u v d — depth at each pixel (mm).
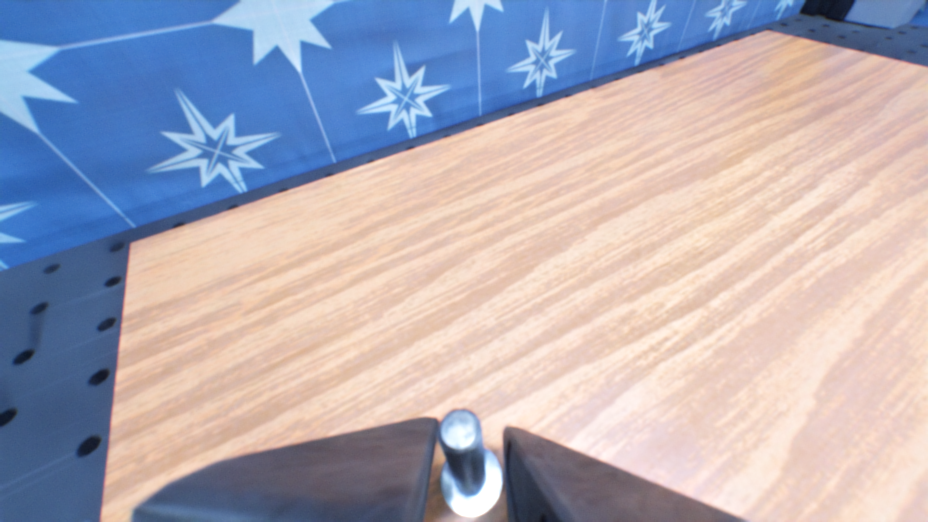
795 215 161
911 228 153
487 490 88
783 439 99
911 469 93
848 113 222
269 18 153
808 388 109
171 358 124
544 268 146
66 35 127
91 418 112
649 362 116
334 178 196
